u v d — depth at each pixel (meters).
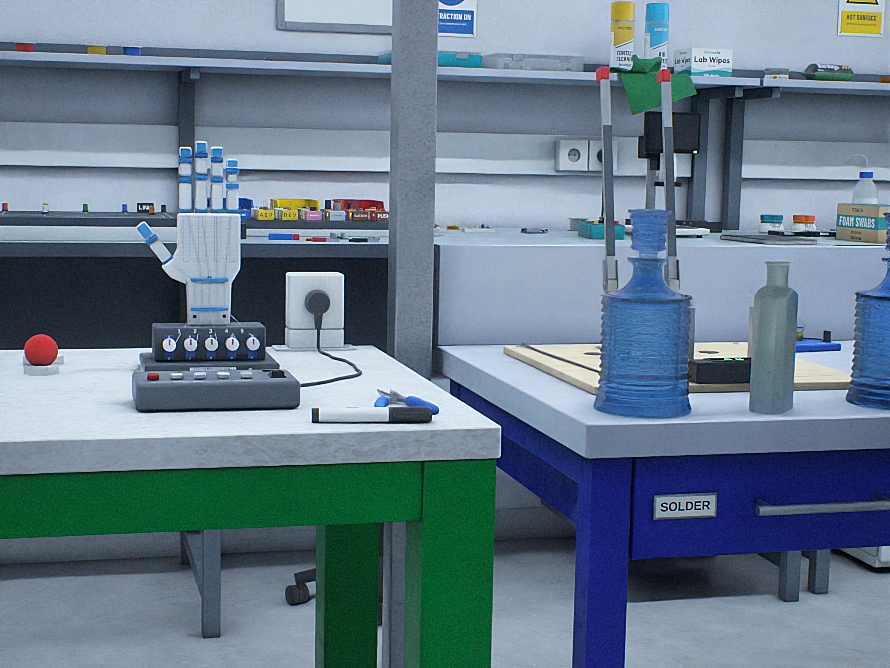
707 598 3.721
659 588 3.799
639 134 4.200
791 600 3.703
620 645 1.750
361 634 2.279
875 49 4.354
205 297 2.003
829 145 4.311
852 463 1.798
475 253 2.323
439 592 1.656
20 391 1.815
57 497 1.538
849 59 4.337
